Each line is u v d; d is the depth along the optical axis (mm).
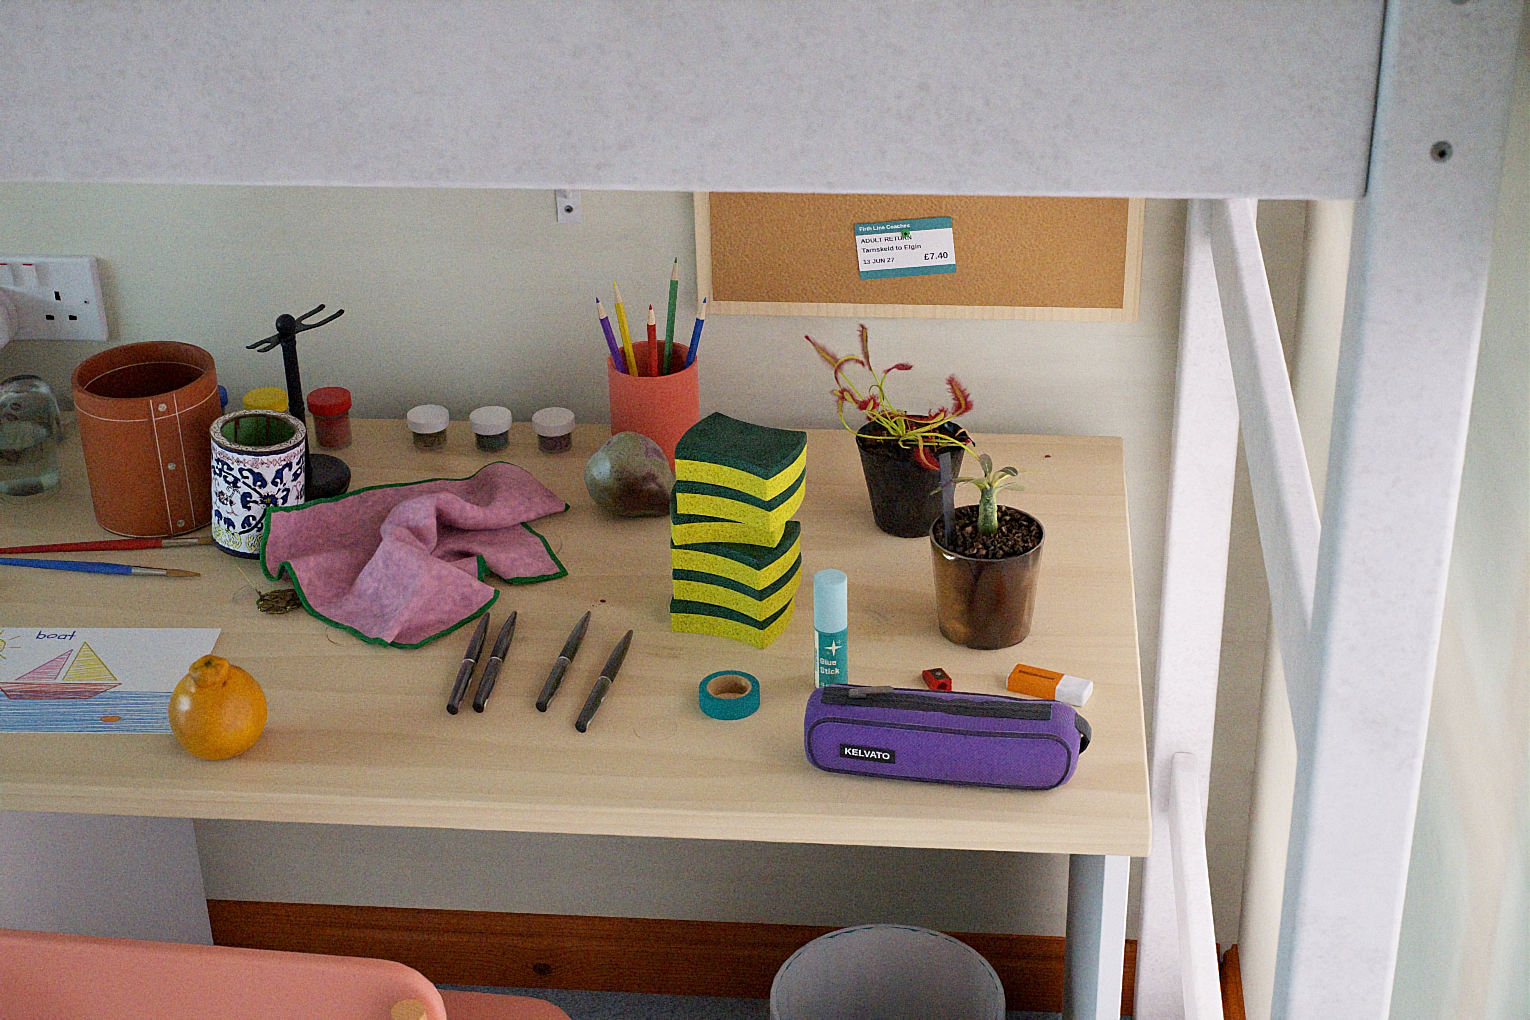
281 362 2276
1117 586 1949
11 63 1095
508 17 1061
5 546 2049
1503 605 1250
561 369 2250
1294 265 2129
